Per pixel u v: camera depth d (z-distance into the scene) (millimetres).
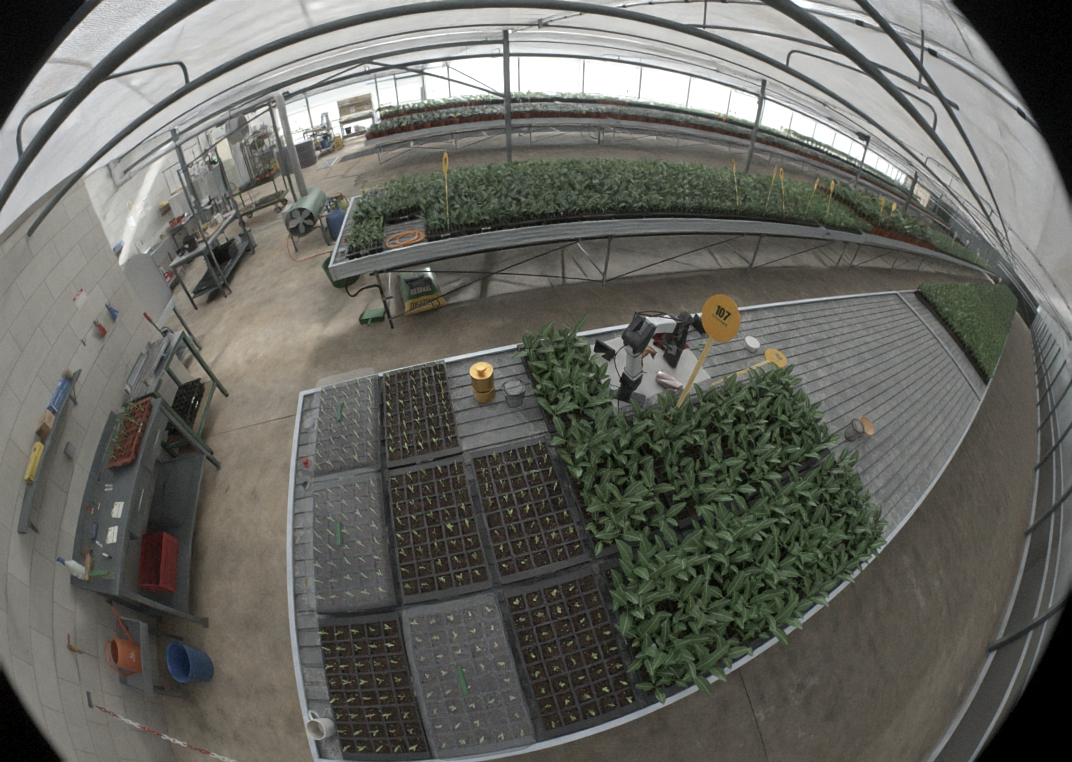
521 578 1123
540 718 820
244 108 3090
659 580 1044
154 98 1020
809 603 887
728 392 1603
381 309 3486
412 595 1080
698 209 3056
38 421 772
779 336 1962
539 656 958
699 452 1405
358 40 2633
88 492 1164
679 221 2963
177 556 1610
